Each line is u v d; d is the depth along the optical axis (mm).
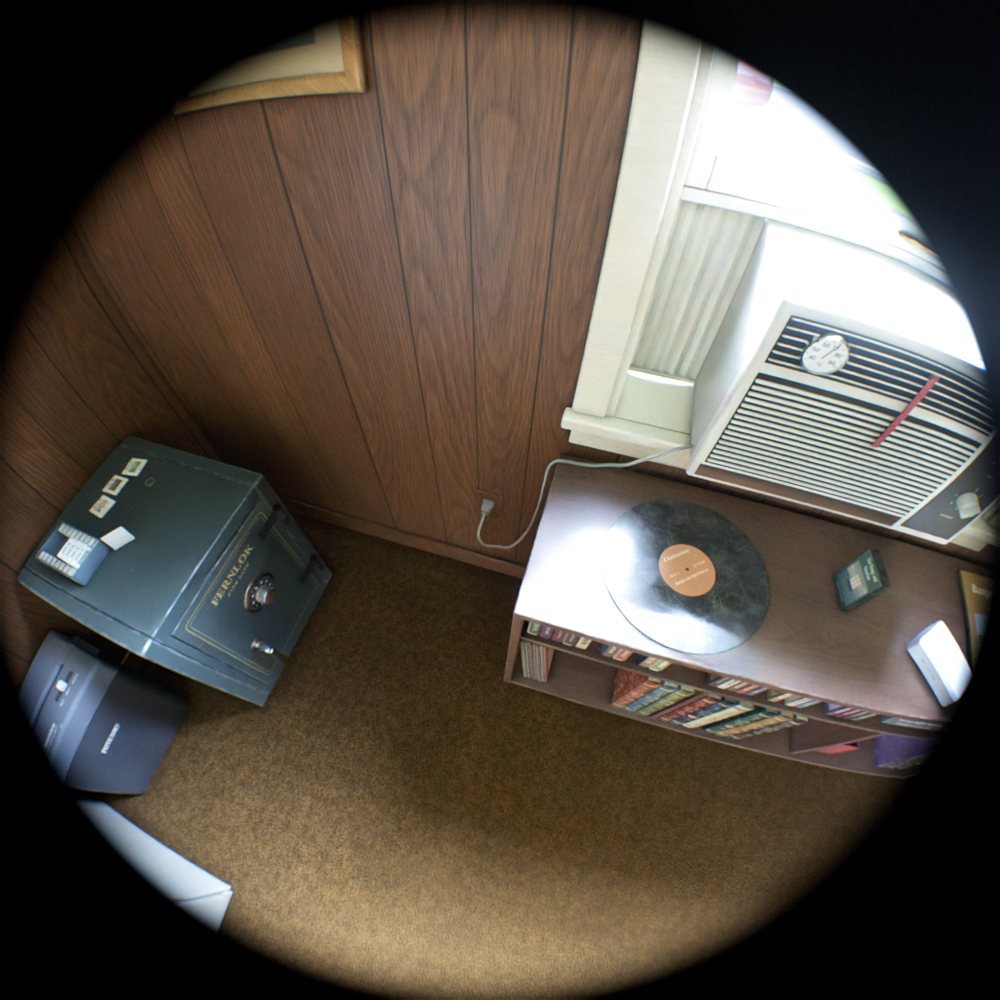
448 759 1205
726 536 801
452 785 1167
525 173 528
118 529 870
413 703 1289
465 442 1014
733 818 1102
